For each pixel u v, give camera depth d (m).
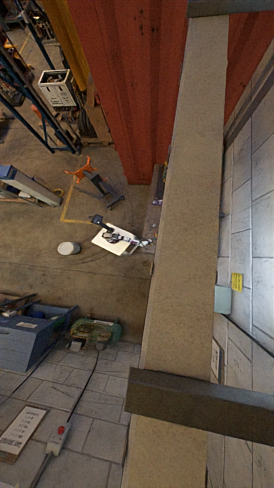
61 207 2.952
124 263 2.553
